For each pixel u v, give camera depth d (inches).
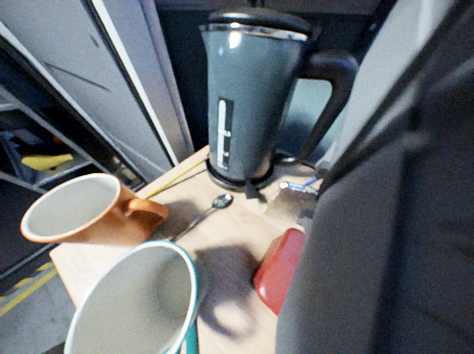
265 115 5.24
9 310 25.22
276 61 3.88
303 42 3.84
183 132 12.72
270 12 3.21
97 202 5.84
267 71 4.04
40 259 31.41
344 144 2.20
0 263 29.97
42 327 24.24
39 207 4.05
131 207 4.68
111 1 5.34
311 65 4.50
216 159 8.10
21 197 41.70
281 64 3.98
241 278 6.13
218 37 3.87
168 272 5.82
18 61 19.05
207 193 9.28
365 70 2.64
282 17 3.20
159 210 5.33
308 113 10.29
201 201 8.80
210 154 8.64
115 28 5.81
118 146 28.03
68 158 33.16
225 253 6.81
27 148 30.49
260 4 7.49
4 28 16.69
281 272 4.31
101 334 2.81
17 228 35.41
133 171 42.66
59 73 16.05
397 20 2.12
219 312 5.28
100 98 13.71
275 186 10.29
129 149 23.74
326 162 3.79
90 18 5.71
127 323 3.49
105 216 4.06
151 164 21.58
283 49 3.70
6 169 48.81
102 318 2.97
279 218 8.28
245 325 5.08
